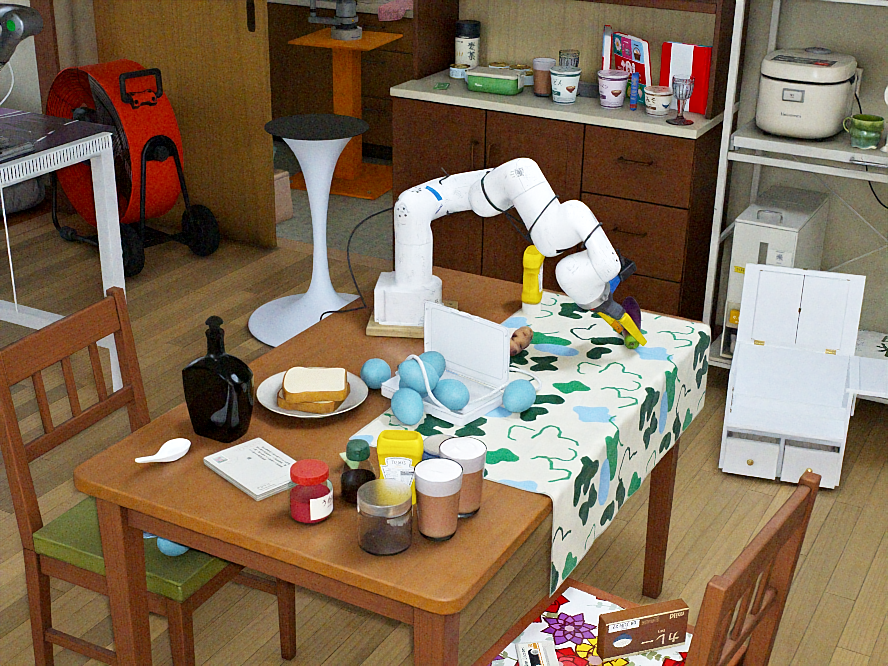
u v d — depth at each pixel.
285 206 5.545
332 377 2.381
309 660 2.785
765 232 3.746
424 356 2.435
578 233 2.420
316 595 3.008
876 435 3.799
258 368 2.525
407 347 2.631
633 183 3.892
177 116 5.204
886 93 3.490
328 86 6.414
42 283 4.829
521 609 2.970
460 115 4.103
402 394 2.300
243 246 5.247
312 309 4.404
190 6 4.977
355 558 1.914
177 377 4.090
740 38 3.583
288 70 6.499
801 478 1.961
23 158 3.304
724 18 3.756
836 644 2.867
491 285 2.964
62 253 5.135
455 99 4.085
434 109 4.142
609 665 2.109
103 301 2.600
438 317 2.451
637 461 2.460
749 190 4.186
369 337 2.675
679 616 2.131
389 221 5.576
